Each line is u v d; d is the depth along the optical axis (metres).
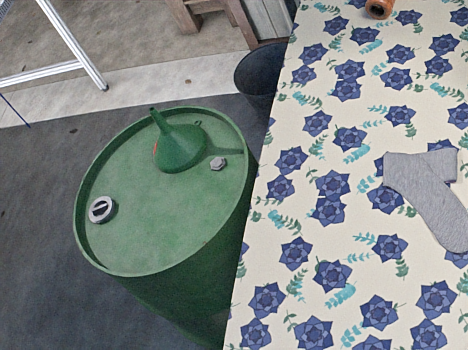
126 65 2.624
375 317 0.973
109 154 1.386
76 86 2.607
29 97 2.631
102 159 1.378
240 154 1.332
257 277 1.032
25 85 2.689
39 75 2.406
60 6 3.021
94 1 2.974
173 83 2.508
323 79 1.254
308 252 1.046
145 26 2.760
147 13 2.817
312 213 1.086
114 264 1.220
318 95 1.232
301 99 1.232
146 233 1.252
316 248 1.049
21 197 2.293
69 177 2.310
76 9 2.967
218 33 2.642
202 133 1.362
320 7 1.379
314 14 1.368
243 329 0.984
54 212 2.224
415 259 1.019
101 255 1.236
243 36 2.606
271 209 1.100
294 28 1.351
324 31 1.333
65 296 2.015
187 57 2.585
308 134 1.181
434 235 1.038
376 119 1.182
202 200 1.279
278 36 2.492
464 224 1.039
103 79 2.510
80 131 2.441
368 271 1.016
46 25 2.944
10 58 2.847
